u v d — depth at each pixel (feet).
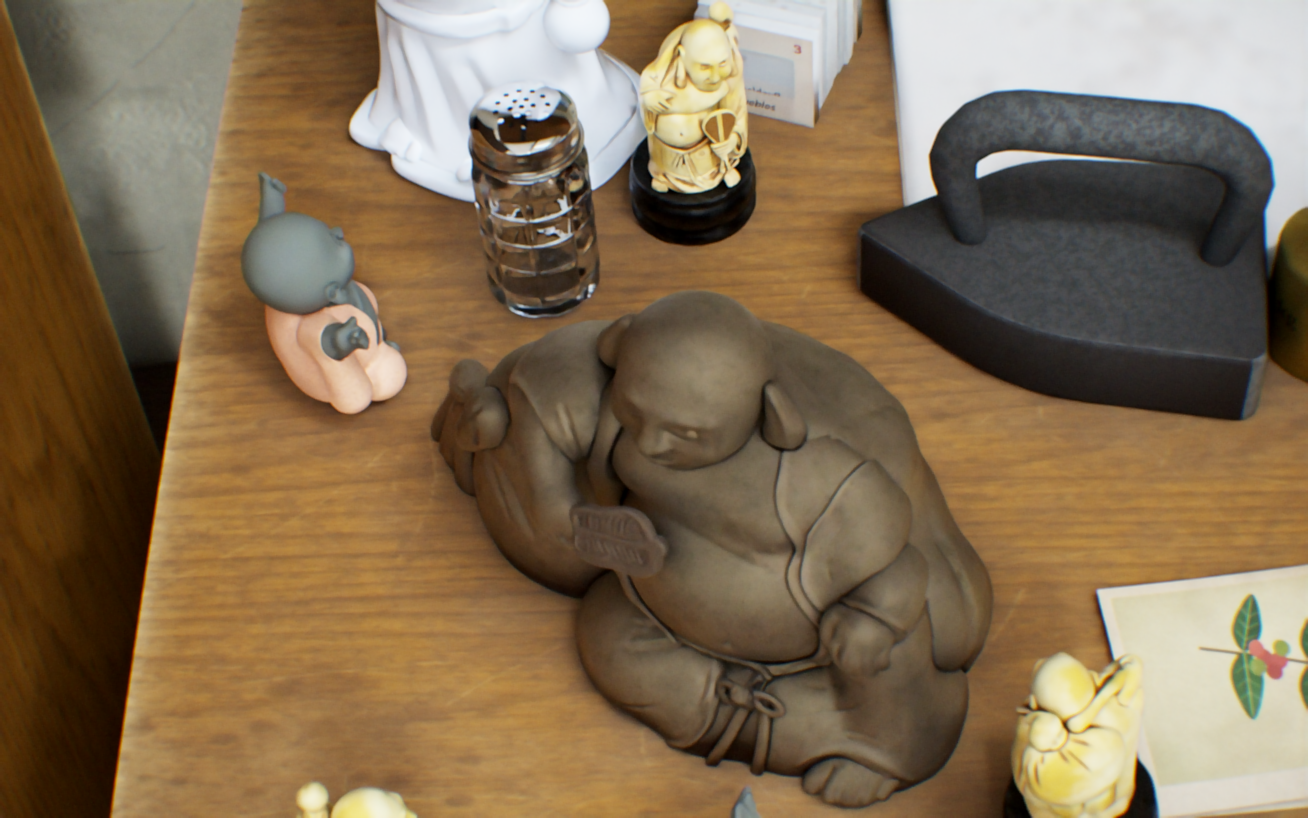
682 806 2.445
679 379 2.250
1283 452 2.697
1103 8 3.138
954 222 2.755
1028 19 3.151
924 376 2.813
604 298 2.933
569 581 2.591
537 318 2.919
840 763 2.422
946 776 2.446
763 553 2.338
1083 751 2.142
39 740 3.028
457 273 2.980
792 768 2.439
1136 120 2.576
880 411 2.393
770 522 2.312
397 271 2.990
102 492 3.414
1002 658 2.539
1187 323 2.679
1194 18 3.112
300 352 2.750
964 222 2.750
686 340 2.254
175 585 2.682
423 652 2.598
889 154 3.070
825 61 3.097
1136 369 2.693
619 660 2.481
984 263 2.762
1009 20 3.157
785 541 2.322
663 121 2.846
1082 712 2.148
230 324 2.950
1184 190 2.821
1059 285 2.731
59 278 3.235
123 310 4.381
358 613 2.639
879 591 2.314
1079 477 2.695
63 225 3.264
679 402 2.257
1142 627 2.536
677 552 2.371
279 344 2.780
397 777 2.492
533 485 2.413
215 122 3.998
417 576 2.668
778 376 2.371
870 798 2.414
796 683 2.424
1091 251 2.764
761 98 3.106
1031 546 2.636
